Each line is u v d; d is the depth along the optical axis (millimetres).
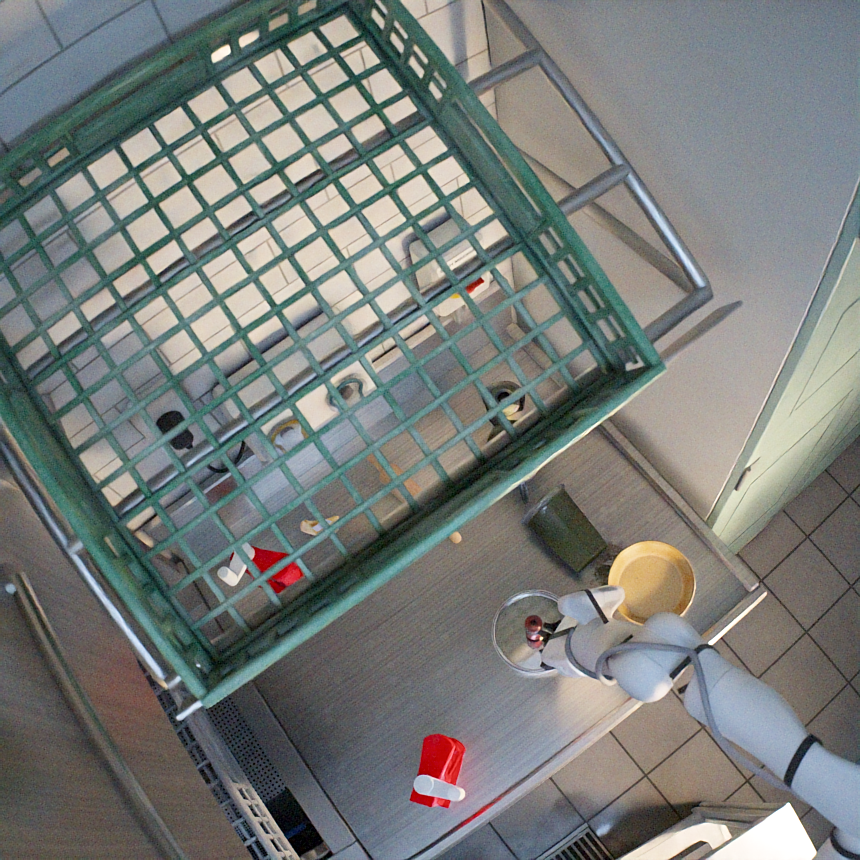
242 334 712
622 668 822
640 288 1051
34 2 570
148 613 612
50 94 663
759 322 850
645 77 744
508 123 1068
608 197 971
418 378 1456
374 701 1254
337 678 1279
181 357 1067
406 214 742
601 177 791
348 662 1289
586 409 723
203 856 663
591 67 812
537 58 784
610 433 1382
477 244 753
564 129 953
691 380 1084
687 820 1701
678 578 1264
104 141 687
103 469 1130
